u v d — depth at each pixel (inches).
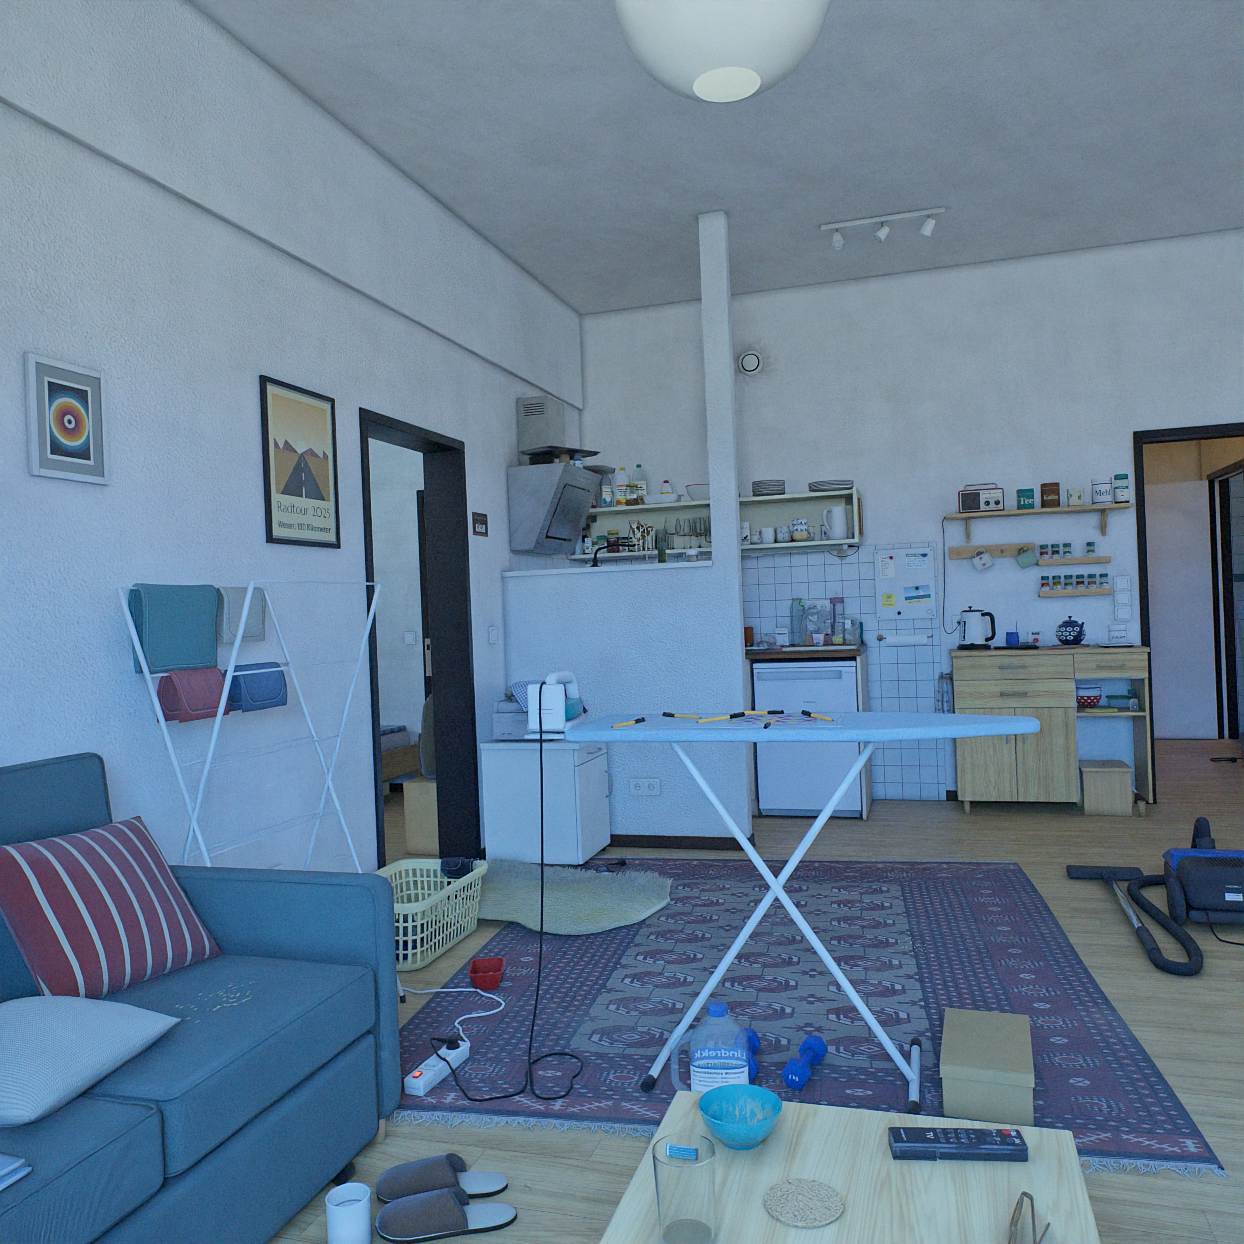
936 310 227.87
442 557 188.03
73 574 101.82
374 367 159.23
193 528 118.68
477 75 138.60
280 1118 73.53
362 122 150.37
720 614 190.73
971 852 181.48
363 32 127.39
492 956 135.72
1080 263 219.05
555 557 232.92
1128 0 127.18
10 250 96.19
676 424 245.85
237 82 127.69
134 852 87.63
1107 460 218.08
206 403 121.64
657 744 194.71
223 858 121.47
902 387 230.28
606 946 137.95
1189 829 192.10
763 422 239.65
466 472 189.60
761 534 228.60
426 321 174.05
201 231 121.95
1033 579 222.77
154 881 86.74
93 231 105.96
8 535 94.80
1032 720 90.88
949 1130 52.12
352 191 152.78
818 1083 96.13
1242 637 310.80
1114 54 139.85
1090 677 204.74
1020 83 146.74
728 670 190.44
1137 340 216.02
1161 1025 106.35
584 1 122.80
